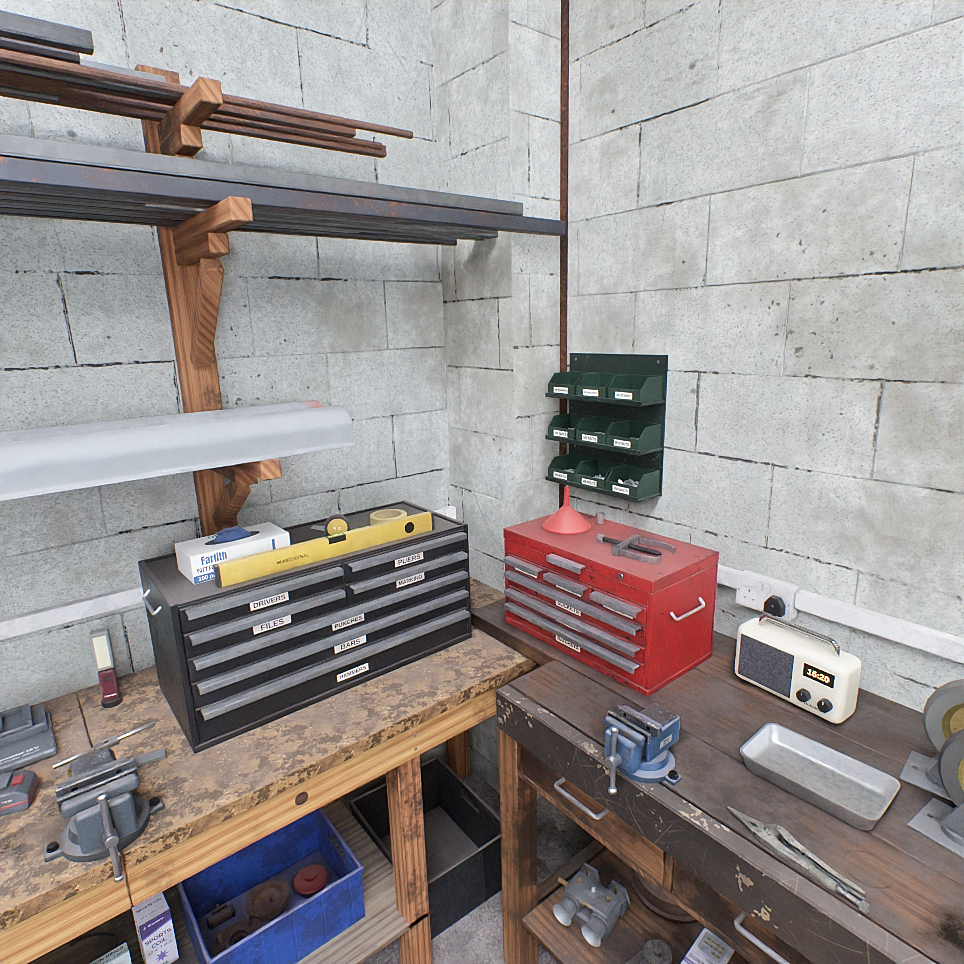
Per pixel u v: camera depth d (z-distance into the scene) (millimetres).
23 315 1452
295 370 1889
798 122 1383
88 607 1617
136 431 1225
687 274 1659
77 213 1347
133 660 1740
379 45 1878
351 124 1567
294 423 1400
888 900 942
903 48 1214
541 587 1669
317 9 1746
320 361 1935
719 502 1704
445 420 2279
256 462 1367
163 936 1584
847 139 1315
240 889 1792
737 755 1264
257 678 1448
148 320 1617
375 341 2043
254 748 1401
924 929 896
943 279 1228
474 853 1916
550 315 2011
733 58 1469
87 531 1613
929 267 1242
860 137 1296
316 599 1489
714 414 1669
